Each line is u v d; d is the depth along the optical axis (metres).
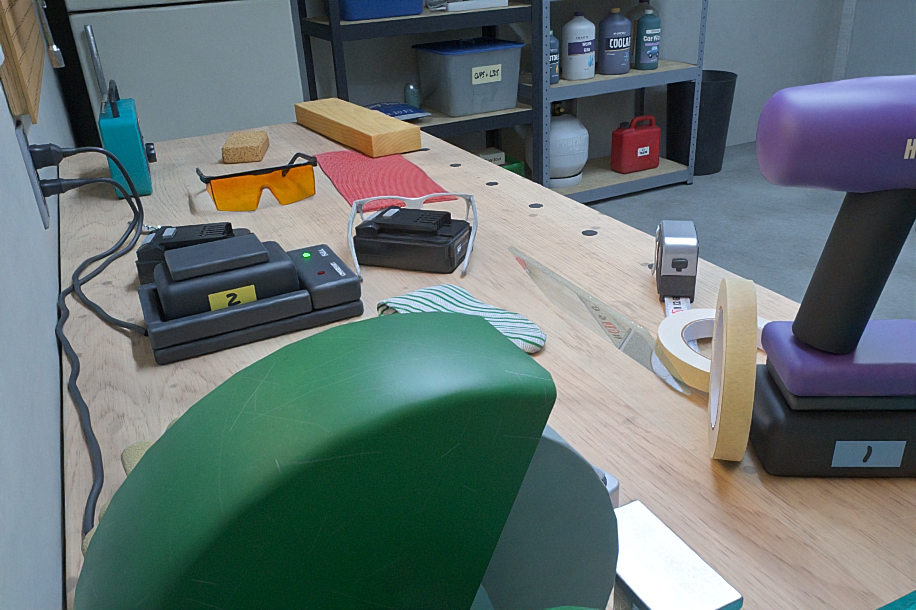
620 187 3.746
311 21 3.085
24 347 0.524
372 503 0.183
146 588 0.168
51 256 0.858
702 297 0.713
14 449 0.410
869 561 0.411
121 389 0.619
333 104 1.481
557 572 0.247
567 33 3.425
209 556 0.168
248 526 0.170
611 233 0.877
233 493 0.169
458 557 0.203
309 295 0.686
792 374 0.448
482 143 3.842
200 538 0.167
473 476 0.194
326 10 3.154
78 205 1.093
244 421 0.186
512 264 0.810
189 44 2.441
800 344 0.467
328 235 0.922
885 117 0.383
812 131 0.390
